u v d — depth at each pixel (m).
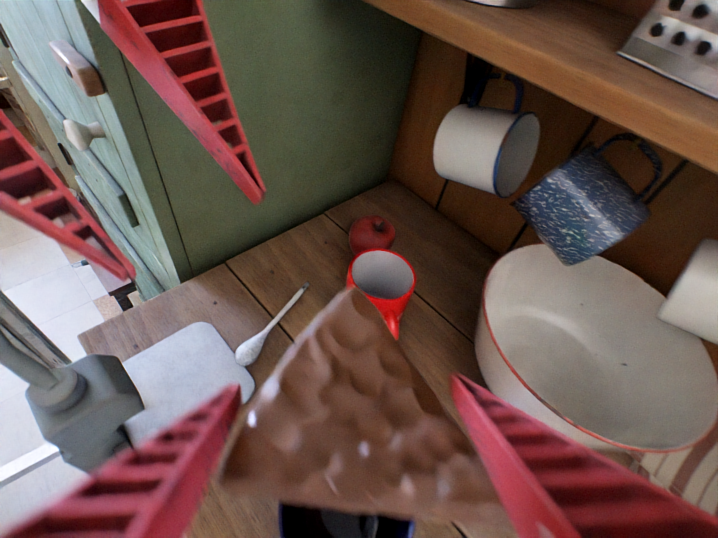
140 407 0.334
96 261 0.118
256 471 0.115
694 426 0.342
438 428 0.130
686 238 0.424
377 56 0.506
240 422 0.390
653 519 0.073
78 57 0.306
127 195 0.495
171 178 0.407
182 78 0.140
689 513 0.073
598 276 0.469
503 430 0.104
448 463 0.124
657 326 0.433
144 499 0.081
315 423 0.123
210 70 0.147
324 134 0.531
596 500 0.084
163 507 0.081
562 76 0.245
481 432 0.113
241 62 0.380
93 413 0.294
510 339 0.502
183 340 0.436
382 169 0.699
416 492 0.121
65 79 0.430
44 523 0.078
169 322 0.452
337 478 0.119
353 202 0.649
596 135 0.441
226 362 0.426
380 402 0.131
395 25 0.493
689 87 0.244
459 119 0.383
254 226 0.551
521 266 0.470
